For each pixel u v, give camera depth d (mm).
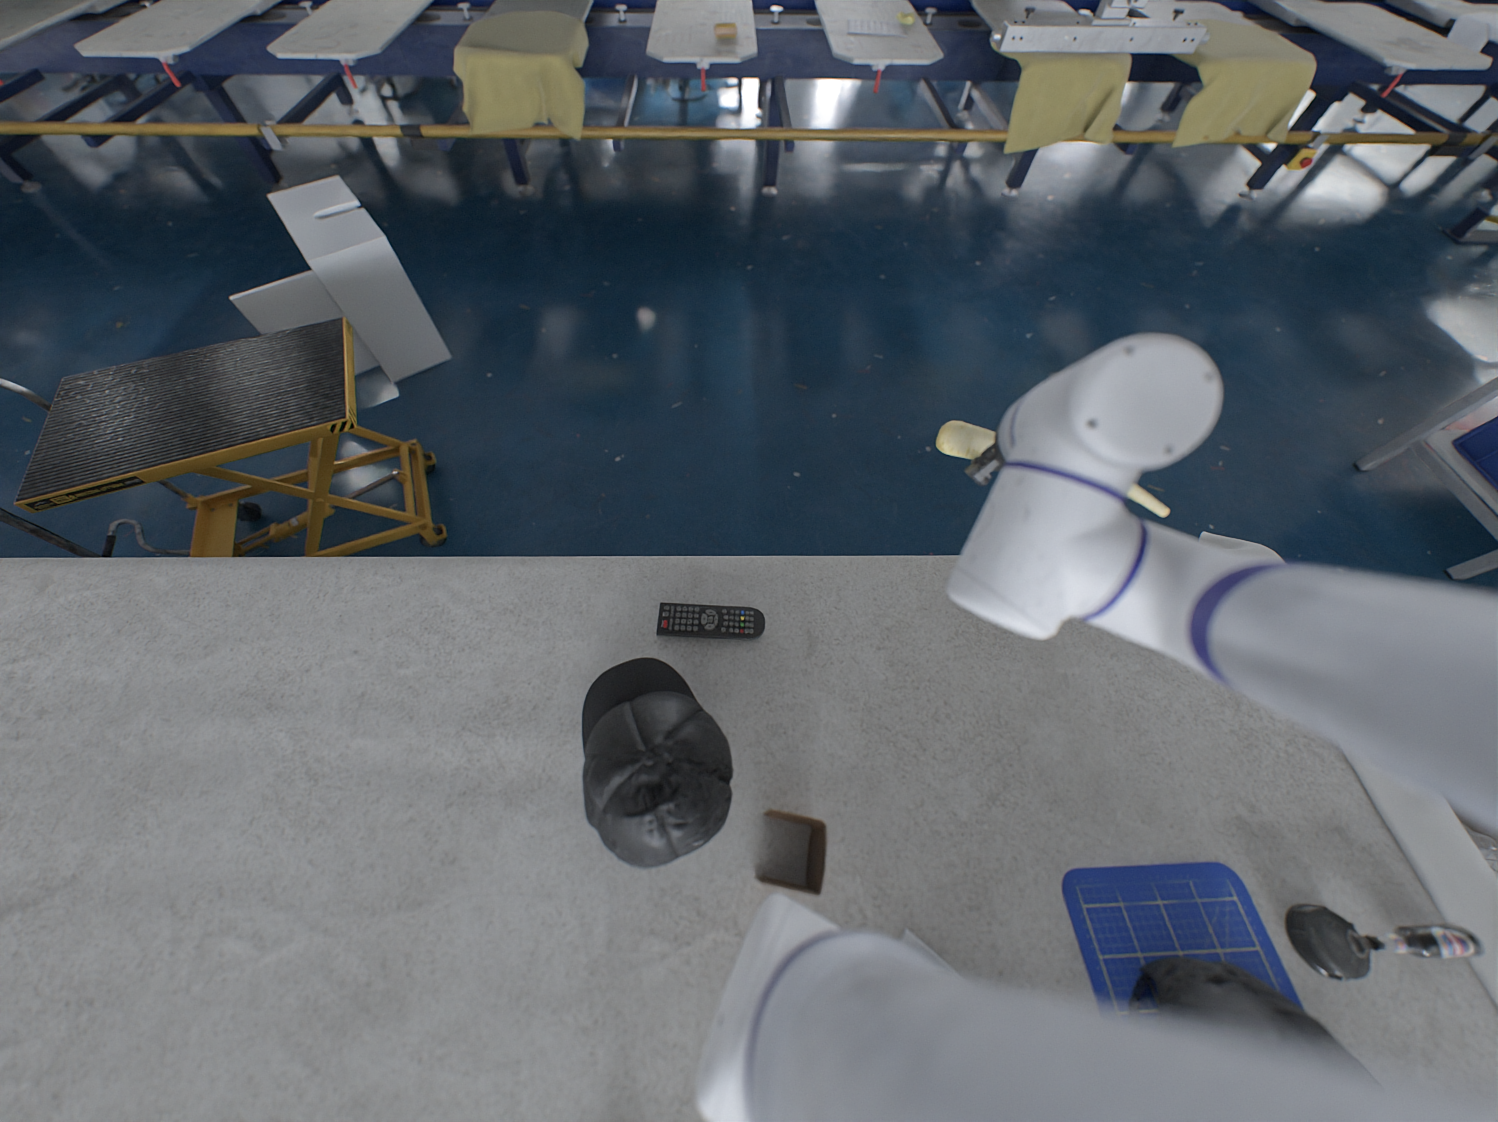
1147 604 405
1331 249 2911
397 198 3117
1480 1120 68
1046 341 2455
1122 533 413
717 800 604
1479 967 601
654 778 578
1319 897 637
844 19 2287
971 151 3531
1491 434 1744
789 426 2145
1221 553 401
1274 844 668
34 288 2602
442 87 4043
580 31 2178
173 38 2074
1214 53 2077
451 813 677
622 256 2806
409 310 2097
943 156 3486
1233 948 608
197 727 732
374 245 1876
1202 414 363
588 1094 541
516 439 2092
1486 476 1748
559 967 596
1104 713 754
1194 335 2490
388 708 749
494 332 2452
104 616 820
